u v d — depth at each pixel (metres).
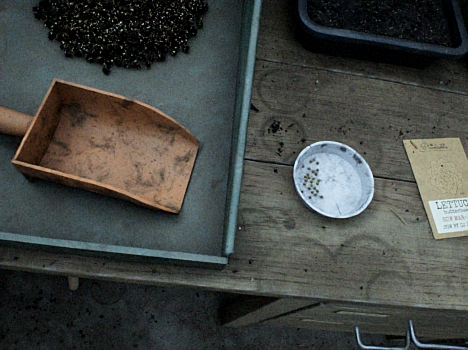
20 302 1.152
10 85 0.426
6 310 1.137
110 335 1.155
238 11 0.519
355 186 0.443
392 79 0.520
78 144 0.407
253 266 0.393
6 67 0.434
